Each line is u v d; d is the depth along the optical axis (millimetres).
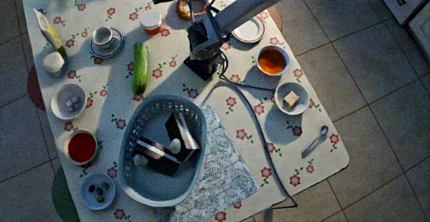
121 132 887
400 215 1545
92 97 916
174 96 823
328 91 1744
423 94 1755
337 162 873
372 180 1601
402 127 1691
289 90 922
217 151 875
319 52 1815
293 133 895
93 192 830
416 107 1729
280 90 916
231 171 860
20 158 1598
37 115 1672
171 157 805
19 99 1698
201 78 939
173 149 780
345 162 873
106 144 876
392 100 1737
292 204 1562
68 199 1096
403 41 1859
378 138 1670
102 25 988
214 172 858
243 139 888
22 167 1583
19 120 1661
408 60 1820
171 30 985
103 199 813
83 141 858
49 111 901
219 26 780
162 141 877
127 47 965
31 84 1229
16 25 1845
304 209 1555
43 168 1586
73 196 831
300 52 1812
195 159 856
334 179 1602
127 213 822
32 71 1247
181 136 792
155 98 824
